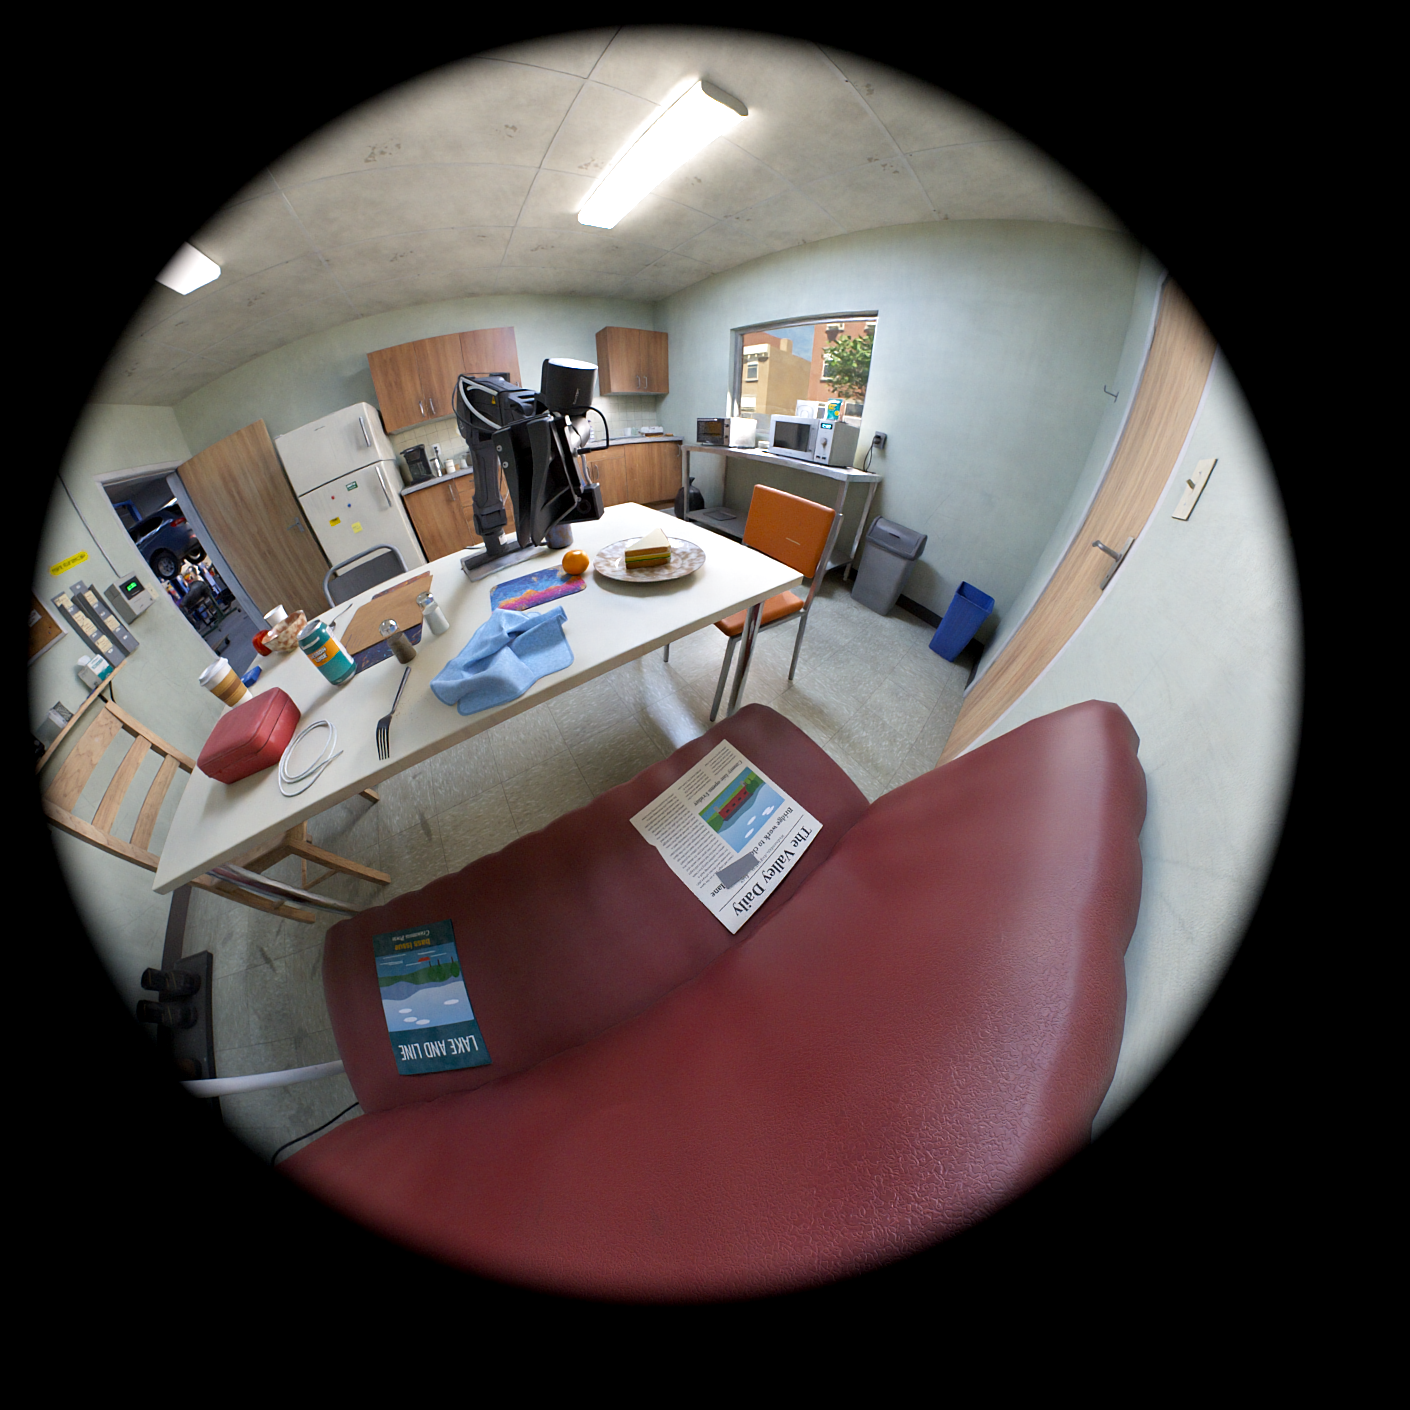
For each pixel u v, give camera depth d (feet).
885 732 3.722
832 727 3.857
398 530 5.967
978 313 1.795
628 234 3.072
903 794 1.374
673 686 4.507
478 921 1.259
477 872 1.494
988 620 4.418
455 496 6.860
